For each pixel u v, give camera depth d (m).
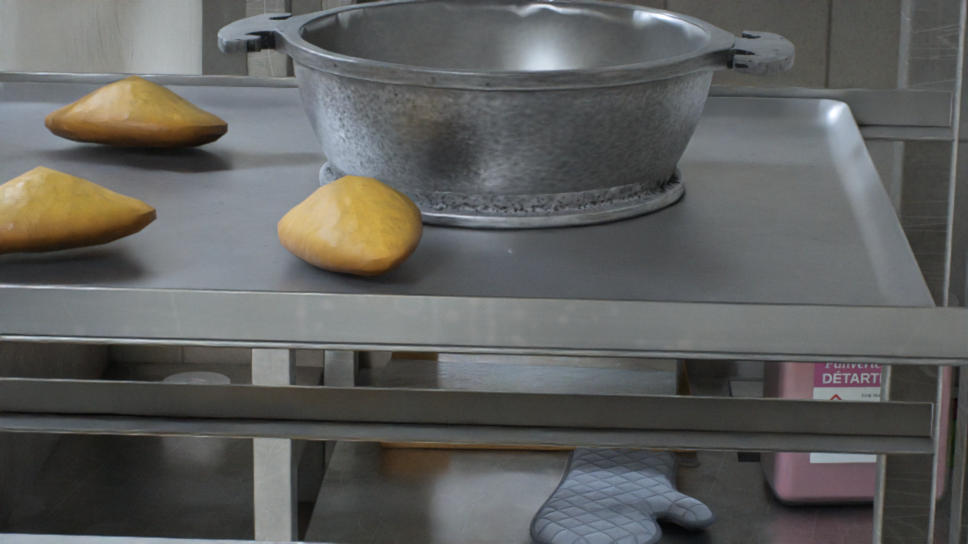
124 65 2.285
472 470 2.773
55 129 0.994
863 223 0.898
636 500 2.611
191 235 0.875
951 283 3.111
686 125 0.911
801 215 0.912
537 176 0.880
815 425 1.107
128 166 0.975
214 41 3.076
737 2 3.030
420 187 0.890
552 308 0.752
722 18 3.037
